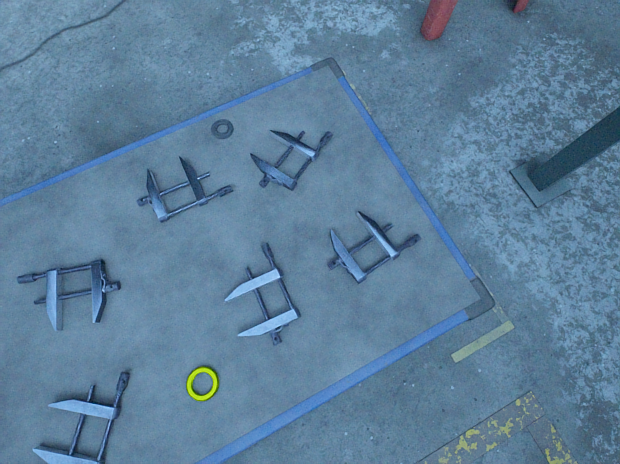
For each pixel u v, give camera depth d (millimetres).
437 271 665
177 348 622
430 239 683
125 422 588
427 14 1014
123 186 707
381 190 711
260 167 704
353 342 628
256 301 646
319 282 657
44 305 640
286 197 704
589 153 750
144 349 621
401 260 671
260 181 701
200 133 743
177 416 592
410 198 706
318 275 661
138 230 682
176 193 704
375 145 739
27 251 668
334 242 662
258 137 741
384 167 725
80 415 581
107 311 639
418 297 651
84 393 600
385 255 673
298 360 618
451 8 975
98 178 711
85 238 676
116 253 669
